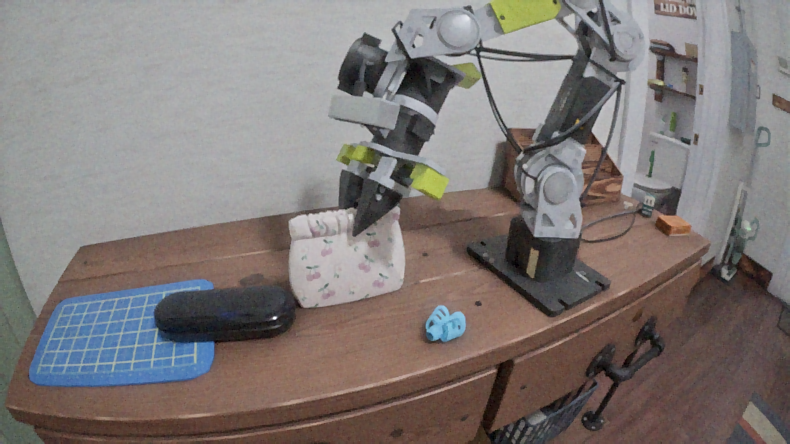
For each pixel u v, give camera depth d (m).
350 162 0.423
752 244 1.710
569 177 0.385
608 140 0.362
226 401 0.275
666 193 2.203
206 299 0.357
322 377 0.313
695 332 1.362
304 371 0.318
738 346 1.168
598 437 0.972
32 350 0.258
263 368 0.317
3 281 0.382
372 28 0.568
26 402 0.187
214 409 0.264
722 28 0.954
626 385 1.167
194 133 0.534
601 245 0.542
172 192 0.556
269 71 0.540
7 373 0.312
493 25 0.334
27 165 0.404
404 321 0.389
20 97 0.347
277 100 0.565
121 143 0.486
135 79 0.455
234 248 0.527
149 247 0.519
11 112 0.345
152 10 0.417
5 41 0.268
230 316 0.338
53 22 0.327
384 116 0.328
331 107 0.384
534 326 0.375
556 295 0.409
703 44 1.117
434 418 0.359
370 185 0.363
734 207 1.663
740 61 1.030
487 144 0.743
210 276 0.456
